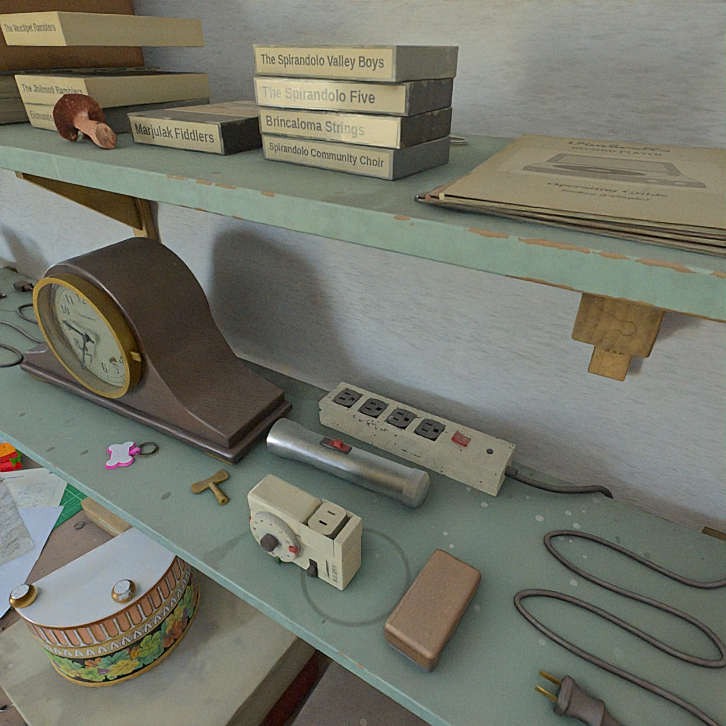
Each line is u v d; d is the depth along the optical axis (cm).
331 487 56.3
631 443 54.8
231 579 46.5
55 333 63.6
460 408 65.2
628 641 41.9
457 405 65.3
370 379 71.5
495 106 46.1
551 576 47.0
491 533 51.1
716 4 35.4
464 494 55.5
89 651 62.4
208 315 64.3
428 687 38.7
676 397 49.8
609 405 54.0
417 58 27.1
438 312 60.0
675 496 54.9
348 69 27.5
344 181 28.8
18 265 114.6
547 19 41.0
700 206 21.8
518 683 39.0
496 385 60.6
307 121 30.6
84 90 39.8
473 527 51.7
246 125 36.3
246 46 56.9
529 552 49.2
